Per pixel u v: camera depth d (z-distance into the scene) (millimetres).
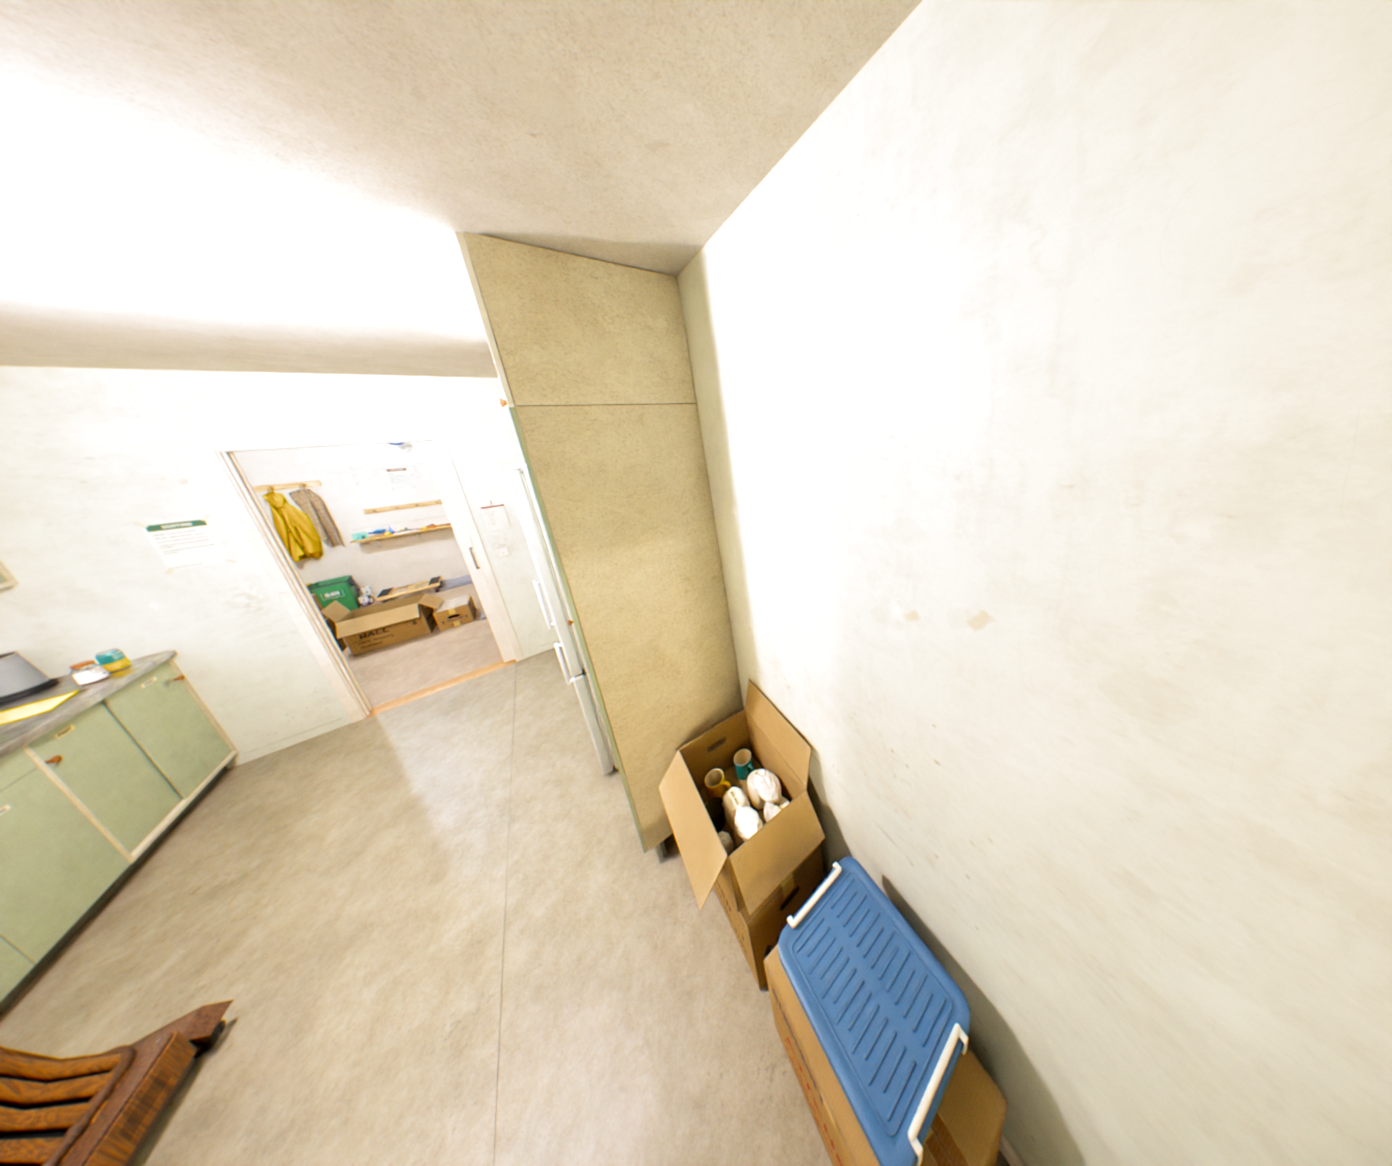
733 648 1633
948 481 590
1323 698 337
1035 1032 729
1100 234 381
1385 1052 359
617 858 1593
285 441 2135
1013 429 494
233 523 2076
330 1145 973
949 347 536
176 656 2031
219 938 1419
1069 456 450
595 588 1201
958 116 457
